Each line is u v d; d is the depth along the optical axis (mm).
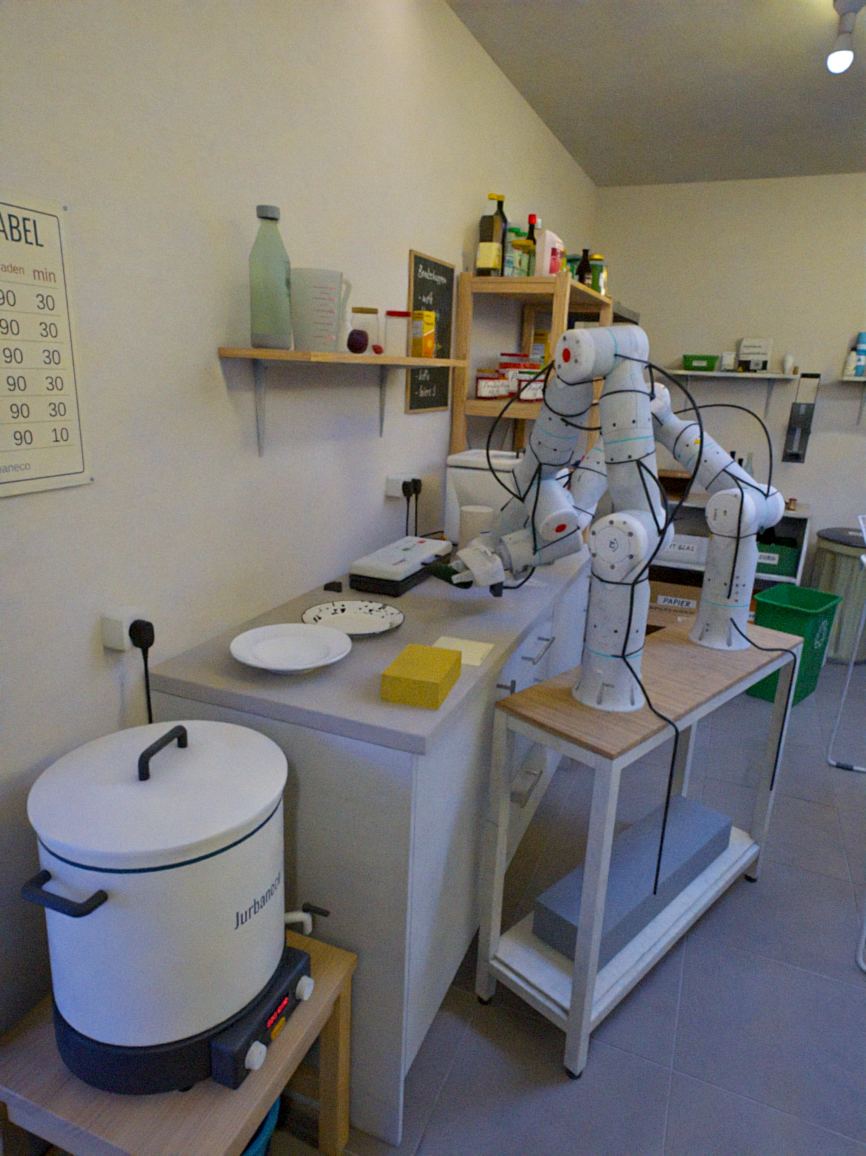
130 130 1254
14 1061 1179
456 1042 1743
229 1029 1135
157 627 1479
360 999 1453
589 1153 1520
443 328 2562
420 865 1386
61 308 1163
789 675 2133
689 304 4387
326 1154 1495
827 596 3685
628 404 1539
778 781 2920
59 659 1270
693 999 1894
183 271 1407
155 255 1339
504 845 1728
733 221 4205
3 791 1209
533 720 1562
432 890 1478
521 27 2399
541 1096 1628
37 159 1109
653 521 1563
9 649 1179
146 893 1018
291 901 1459
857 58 2557
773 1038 1800
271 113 1581
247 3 1472
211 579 1612
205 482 1548
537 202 3383
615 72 2725
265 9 1522
